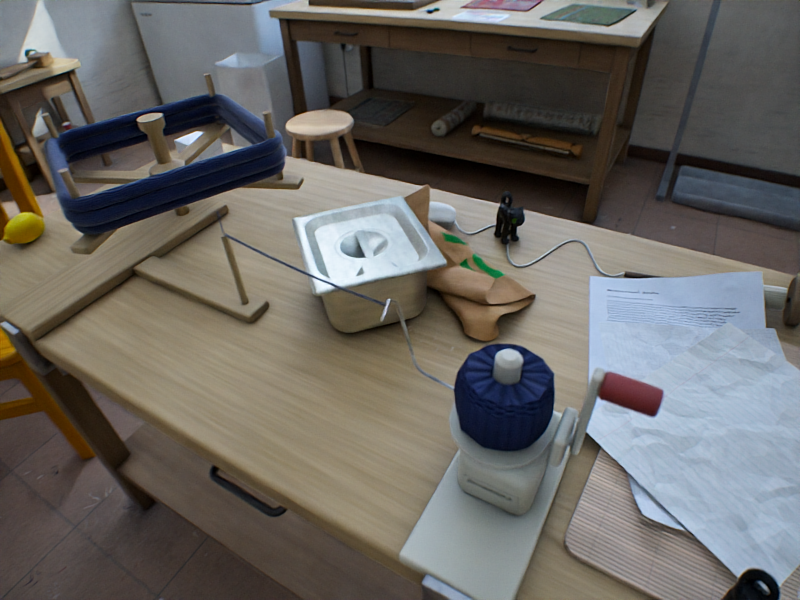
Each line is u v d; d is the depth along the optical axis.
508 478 0.412
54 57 2.750
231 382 0.600
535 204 2.417
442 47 2.156
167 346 0.652
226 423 0.553
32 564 1.191
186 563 1.189
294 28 2.473
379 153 2.946
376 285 0.600
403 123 2.760
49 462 1.420
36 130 2.925
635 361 0.588
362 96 3.148
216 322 0.684
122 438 1.479
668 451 0.494
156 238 0.821
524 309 0.676
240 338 0.658
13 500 1.327
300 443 0.530
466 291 0.654
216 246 0.830
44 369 0.718
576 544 0.431
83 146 0.858
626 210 2.342
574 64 1.926
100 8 3.023
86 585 1.151
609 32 1.775
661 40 2.382
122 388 0.599
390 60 3.188
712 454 0.488
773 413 0.520
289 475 0.501
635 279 0.704
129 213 0.674
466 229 0.834
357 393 0.579
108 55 3.162
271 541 1.027
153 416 0.570
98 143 0.871
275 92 2.590
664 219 2.270
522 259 0.763
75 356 0.645
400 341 0.640
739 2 2.135
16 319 0.677
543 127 2.611
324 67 3.311
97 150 0.879
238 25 2.780
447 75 3.056
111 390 0.602
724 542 0.420
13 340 0.690
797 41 2.106
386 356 0.621
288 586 0.957
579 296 0.691
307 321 0.677
